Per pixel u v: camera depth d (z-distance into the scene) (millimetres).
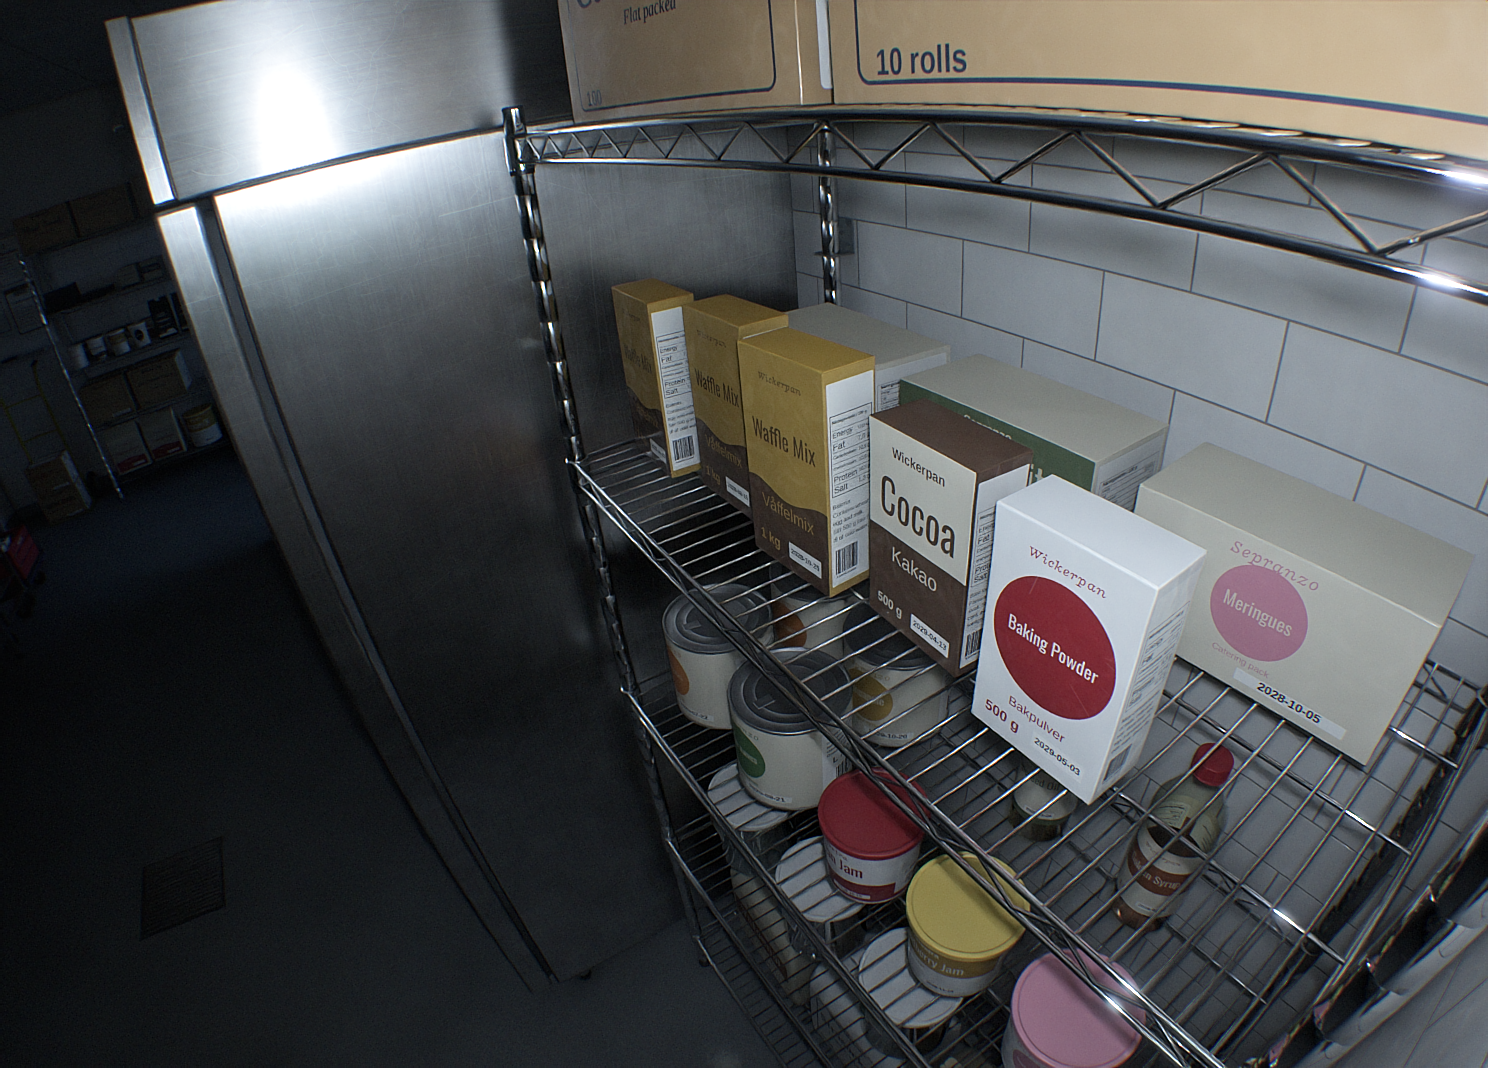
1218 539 491
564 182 853
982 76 319
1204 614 521
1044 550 416
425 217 783
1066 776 460
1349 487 553
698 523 1189
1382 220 454
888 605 620
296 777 2227
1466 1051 193
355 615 949
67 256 3815
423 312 829
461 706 1087
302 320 755
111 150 3717
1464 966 267
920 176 290
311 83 652
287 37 618
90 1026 1423
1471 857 173
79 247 3840
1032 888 1176
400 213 766
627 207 910
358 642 953
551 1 743
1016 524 429
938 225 874
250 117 634
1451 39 153
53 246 3454
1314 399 557
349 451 847
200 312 687
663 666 1277
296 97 651
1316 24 186
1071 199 234
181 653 2831
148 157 594
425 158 754
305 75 645
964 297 884
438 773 1115
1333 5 179
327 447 830
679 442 860
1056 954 392
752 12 446
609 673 1219
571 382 974
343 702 2539
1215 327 618
